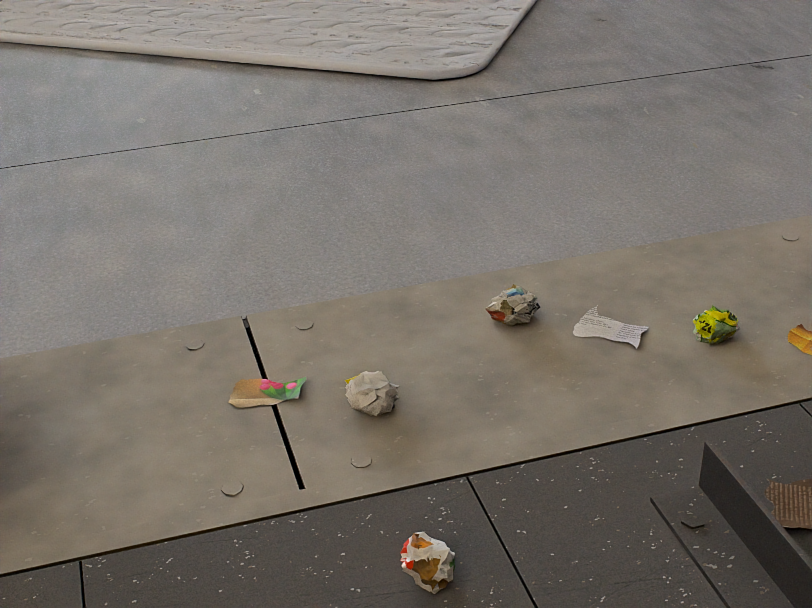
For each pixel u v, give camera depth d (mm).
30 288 1589
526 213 1739
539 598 1063
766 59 2268
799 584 1021
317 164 1906
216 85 2225
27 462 1259
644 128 1997
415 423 1300
